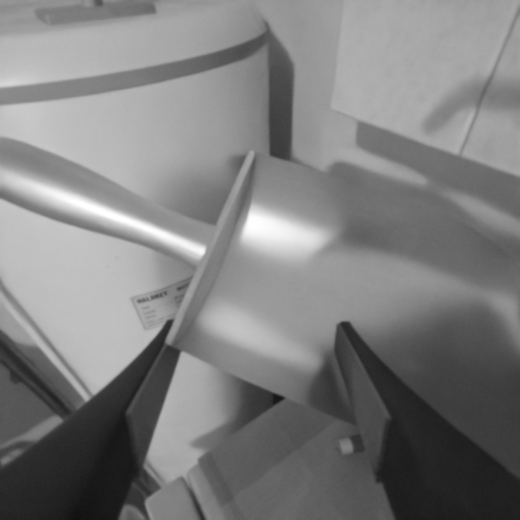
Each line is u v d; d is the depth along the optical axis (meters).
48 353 0.528
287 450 0.242
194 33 0.287
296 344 0.121
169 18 0.276
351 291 0.133
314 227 0.131
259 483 0.228
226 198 0.397
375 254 0.131
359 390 0.088
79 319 0.416
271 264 0.134
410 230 0.122
